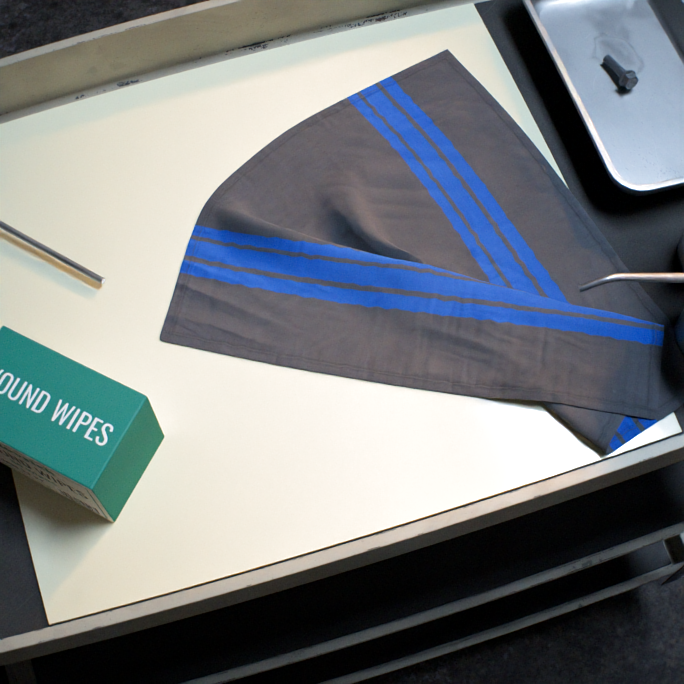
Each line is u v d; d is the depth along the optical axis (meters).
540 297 0.852
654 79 0.948
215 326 0.849
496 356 0.832
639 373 0.829
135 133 0.926
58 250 0.878
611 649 1.531
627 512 1.141
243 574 0.708
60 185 0.905
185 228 0.887
